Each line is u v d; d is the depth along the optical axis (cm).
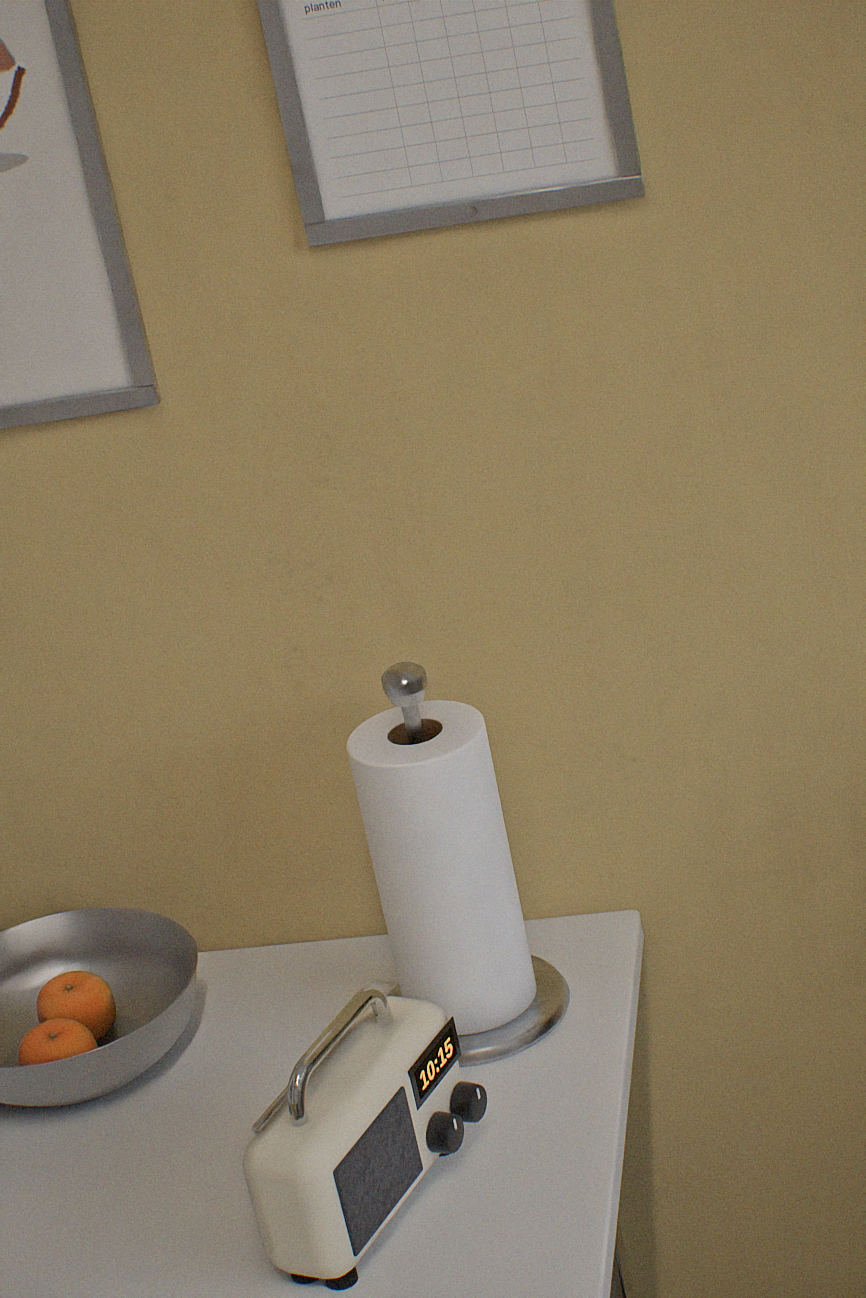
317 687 198.1
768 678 193.1
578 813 199.9
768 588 190.1
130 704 200.8
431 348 185.5
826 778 196.0
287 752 200.8
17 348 188.5
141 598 196.8
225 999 201.6
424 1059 170.8
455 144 178.1
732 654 192.7
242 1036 196.1
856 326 180.8
